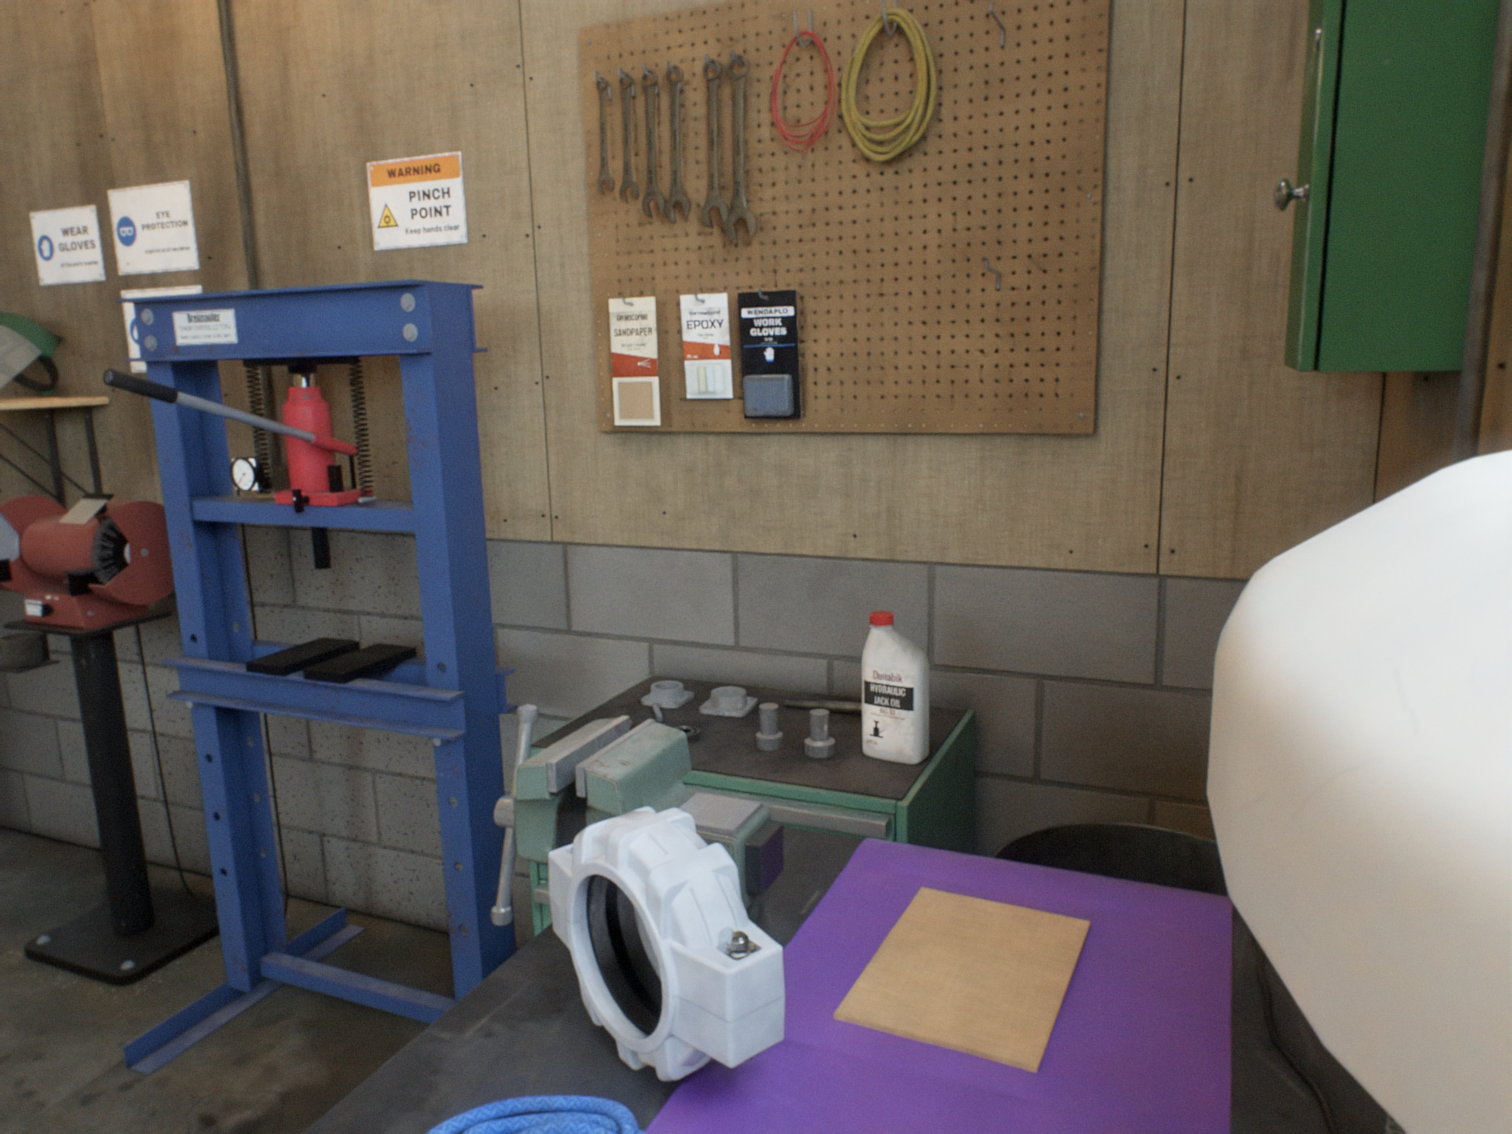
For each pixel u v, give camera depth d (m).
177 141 2.531
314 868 2.810
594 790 0.885
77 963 2.513
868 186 1.873
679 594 2.210
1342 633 0.080
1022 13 1.723
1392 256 1.066
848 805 1.606
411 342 1.842
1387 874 0.062
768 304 1.944
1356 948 0.065
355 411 2.001
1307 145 1.183
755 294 1.949
